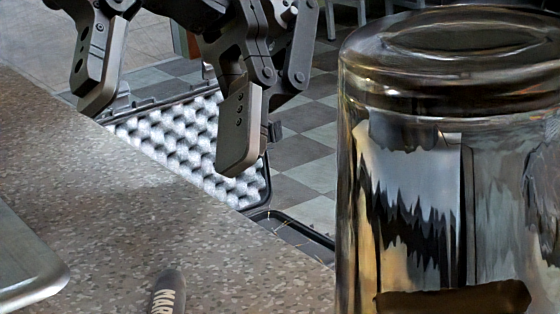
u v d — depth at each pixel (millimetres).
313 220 2463
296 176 2719
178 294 395
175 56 3900
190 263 445
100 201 517
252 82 426
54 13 4828
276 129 2223
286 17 461
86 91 376
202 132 2122
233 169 409
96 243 472
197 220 485
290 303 405
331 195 2586
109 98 369
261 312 401
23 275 443
